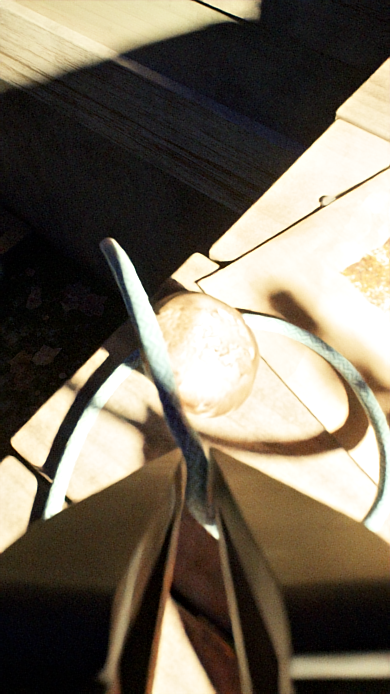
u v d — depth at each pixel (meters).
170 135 0.730
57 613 0.066
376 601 0.067
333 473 0.198
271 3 0.520
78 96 0.802
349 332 0.225
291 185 0.268
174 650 0.172
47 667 0.065
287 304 0.232
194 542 0.187
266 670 0.096
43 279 1.277
